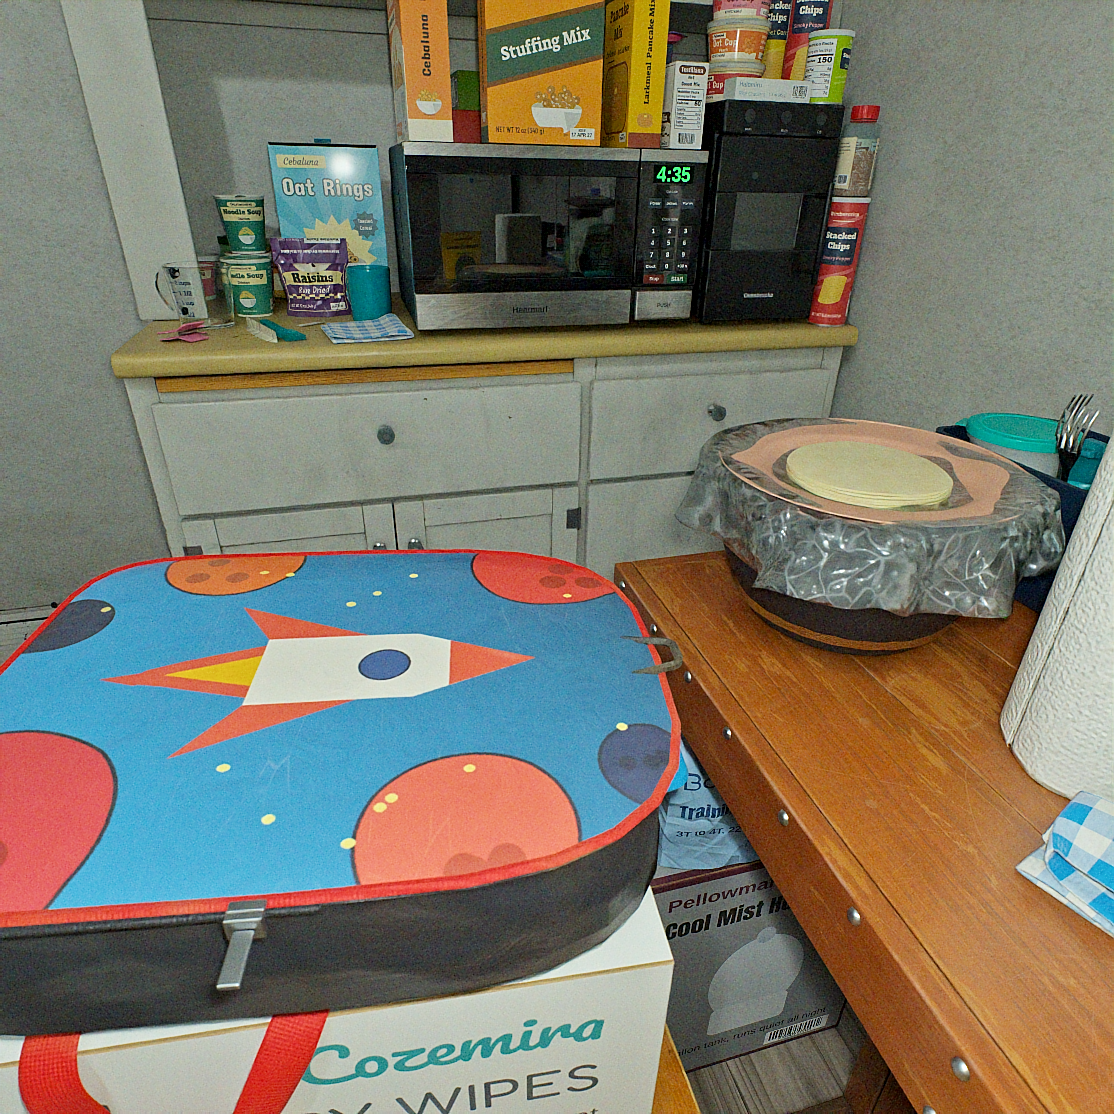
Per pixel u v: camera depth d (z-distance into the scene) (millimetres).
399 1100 434
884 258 1386
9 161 1436
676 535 1554
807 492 630
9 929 296
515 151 1149
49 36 1367
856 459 662
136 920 301
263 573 545
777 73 1363
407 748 390
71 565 1834
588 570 572
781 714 575
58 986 328
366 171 1381
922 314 1309
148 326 1299
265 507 1284
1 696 416
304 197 1374
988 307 1172
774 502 583
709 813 791
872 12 1345
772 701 589
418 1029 403
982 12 1122
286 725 399
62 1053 361
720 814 794
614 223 1242
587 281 1275
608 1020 431
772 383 1444
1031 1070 346
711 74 1267
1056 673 493
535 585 545
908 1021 391
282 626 484
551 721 409
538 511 1436
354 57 1507
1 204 1463
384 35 1503
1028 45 1055
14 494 1721
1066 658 484
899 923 414
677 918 869
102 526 1810
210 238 1587
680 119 1208
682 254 1296
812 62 1243
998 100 1112
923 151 1265
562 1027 426
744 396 1440
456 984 360
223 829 336
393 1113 440
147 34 1157
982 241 1169
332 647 465
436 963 348
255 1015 349
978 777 517
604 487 1451
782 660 639
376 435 1277
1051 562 691
